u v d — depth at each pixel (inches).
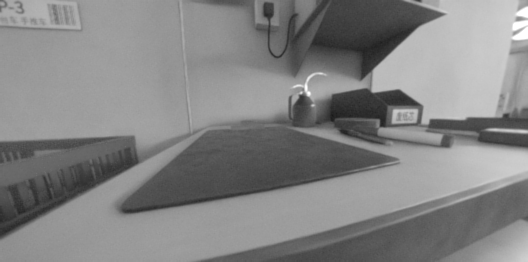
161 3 16.14
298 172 4.07
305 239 2.00
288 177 3.78
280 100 21.51
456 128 9.99
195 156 5.74
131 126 17.40
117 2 15.13
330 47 22.10
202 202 2.93
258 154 5.88
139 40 16.21
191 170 4.33
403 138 8.03
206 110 19.26
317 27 14.66
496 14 31.04
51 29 14.12
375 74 24.98
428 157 5.22
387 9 13.45
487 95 34.93
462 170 4.01
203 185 3.42
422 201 2.73
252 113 20.82
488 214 3.10
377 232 2.15
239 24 18.53
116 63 16.02
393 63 25.60
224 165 4.72
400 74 26.41
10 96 14.10
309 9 15.27
